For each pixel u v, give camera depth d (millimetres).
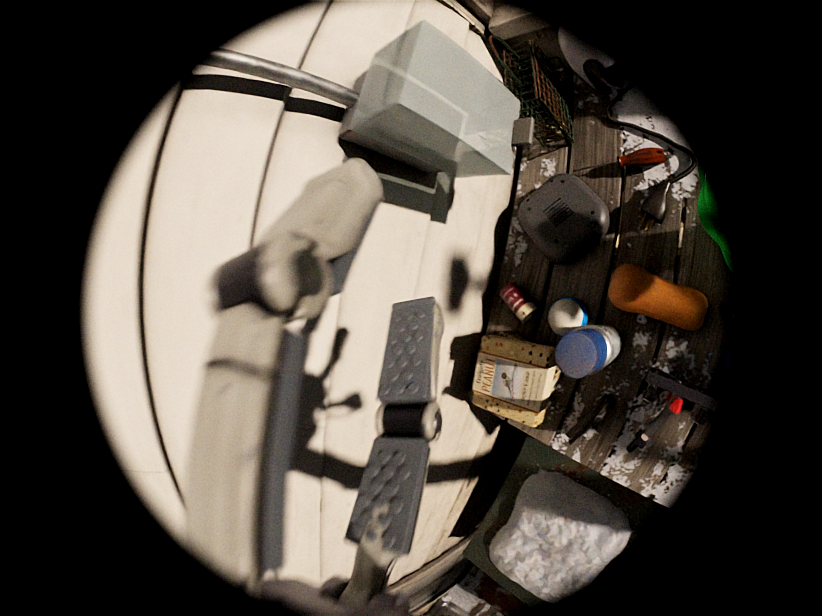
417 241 345
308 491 345
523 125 215
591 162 320
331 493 383
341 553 446
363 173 53
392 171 299
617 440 303
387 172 297
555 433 364
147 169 143
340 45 206
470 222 398
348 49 212
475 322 477
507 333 410
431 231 368
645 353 272
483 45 313
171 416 211
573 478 482
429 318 86
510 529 558
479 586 1203
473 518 898
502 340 379
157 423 204
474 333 484
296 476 328
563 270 368
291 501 333
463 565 1228
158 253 178
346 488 396
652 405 257
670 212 240
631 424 276
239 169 198
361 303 326
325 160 247
